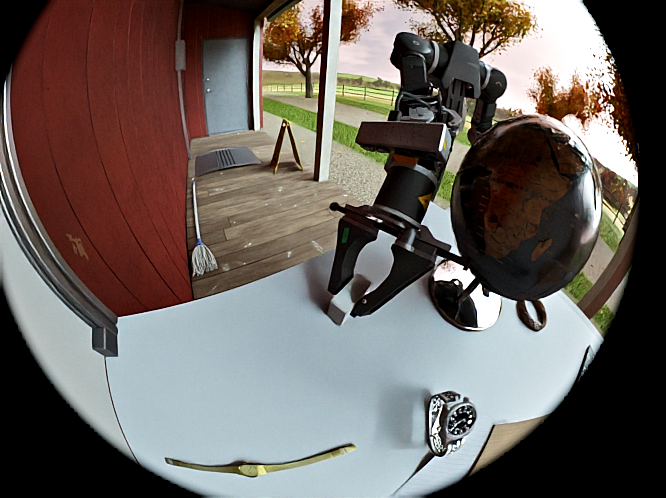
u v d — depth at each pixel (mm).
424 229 163
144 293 392
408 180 174
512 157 97
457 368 115
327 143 1983
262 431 75
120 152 445
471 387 87
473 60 346
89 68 199
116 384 54
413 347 152
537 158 76
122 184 441
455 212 163
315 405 105
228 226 1469
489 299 177
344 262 200
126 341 109
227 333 162
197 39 2613
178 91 2122
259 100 3944
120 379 64
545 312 112
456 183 168
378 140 171
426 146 135
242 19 2826
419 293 215
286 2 2285
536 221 73
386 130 167
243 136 3682
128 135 520
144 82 690
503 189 100
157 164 912
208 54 2895
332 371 137
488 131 137
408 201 169
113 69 339
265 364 139
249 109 3928
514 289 90
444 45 380
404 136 152
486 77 363
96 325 89
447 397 76
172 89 1618
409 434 63
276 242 1368
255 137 3626
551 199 64
